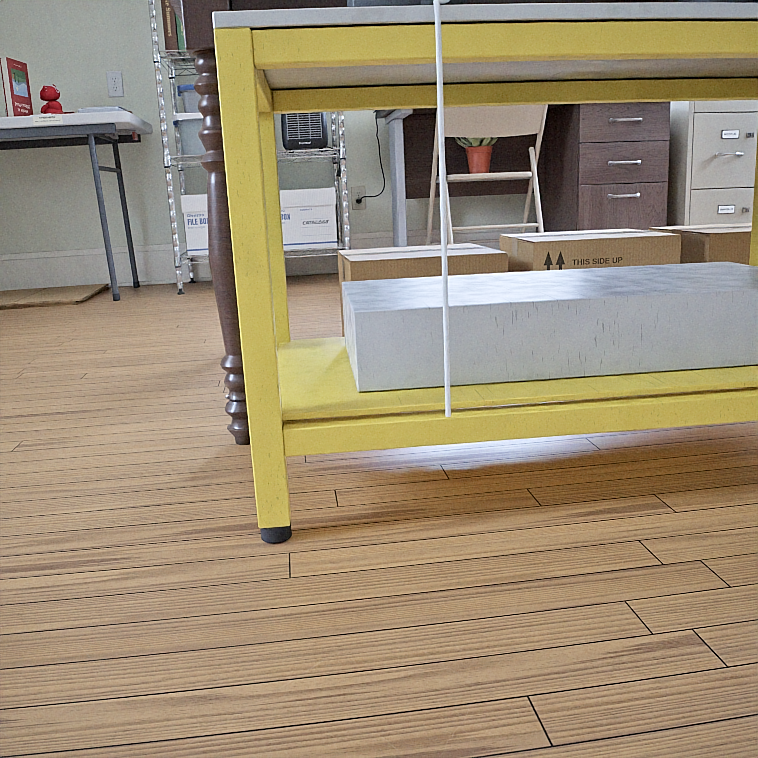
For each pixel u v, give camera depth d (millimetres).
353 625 685
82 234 3509
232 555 830
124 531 902
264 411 813
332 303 2686
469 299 932
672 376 916
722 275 1056
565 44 750
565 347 916
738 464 1019
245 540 865
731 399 865
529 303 898
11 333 2385
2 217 3443
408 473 1047
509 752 519
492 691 584
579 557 789
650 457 1062
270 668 626
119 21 3305
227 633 680
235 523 912
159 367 1787
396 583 755
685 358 935
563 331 911
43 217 3467
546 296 928
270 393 809
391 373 903
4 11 3232
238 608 721
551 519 882
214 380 1634
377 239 3678
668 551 791
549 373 922
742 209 3234
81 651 660
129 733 554
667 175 3176
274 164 1170
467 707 567
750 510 877
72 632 690
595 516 884
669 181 3311
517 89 1177
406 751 525
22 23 3254
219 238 1106
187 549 849
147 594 754
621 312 912
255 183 754
